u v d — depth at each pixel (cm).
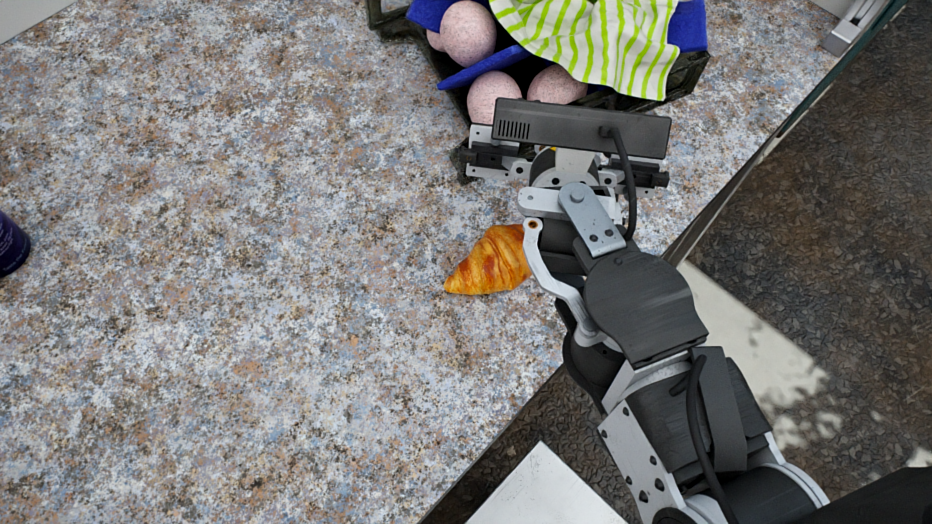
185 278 68.3
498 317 67.8
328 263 69.6
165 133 75.9
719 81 82.4
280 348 65.5
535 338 66.9
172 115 77.0
